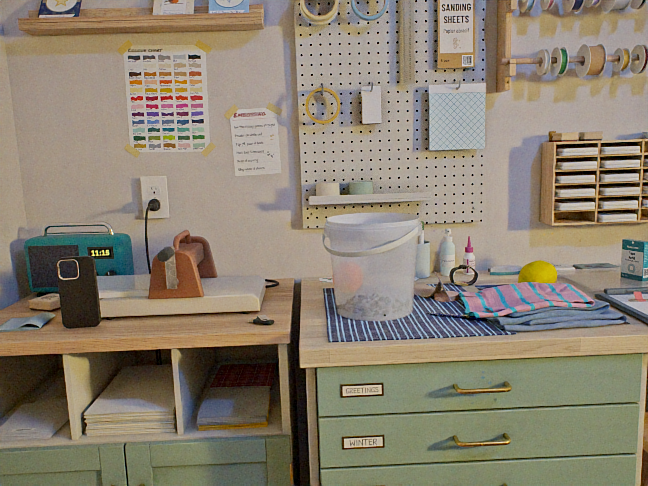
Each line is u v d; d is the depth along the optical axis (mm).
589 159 1589
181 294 1264
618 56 1496
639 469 1145
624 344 1069
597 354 1071
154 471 1213
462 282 1482
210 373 1560
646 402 1756
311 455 1117
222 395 1347
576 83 1595
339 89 1552
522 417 1099
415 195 1530
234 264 1644
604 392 1096
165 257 1171
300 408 1721
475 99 1538
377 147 1581
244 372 1527
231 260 1642
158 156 1588
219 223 1624
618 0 1453
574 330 1104
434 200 1610
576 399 1097
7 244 1500
